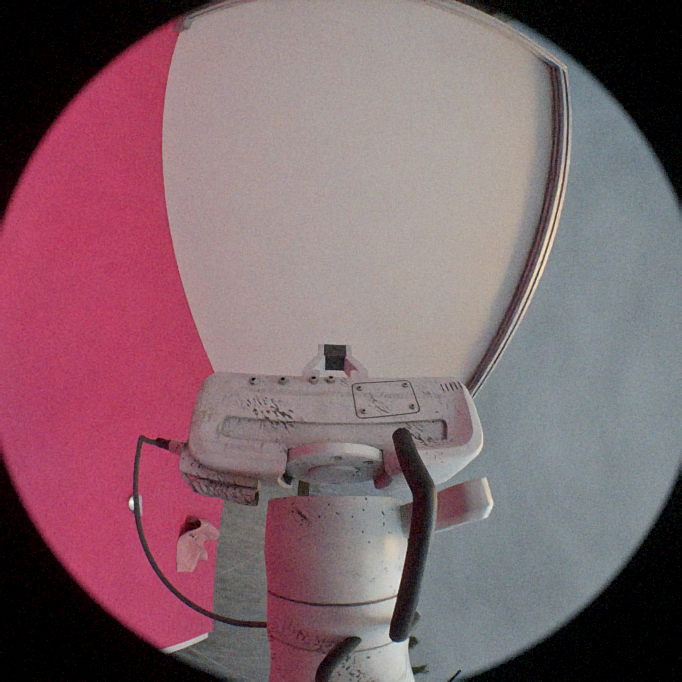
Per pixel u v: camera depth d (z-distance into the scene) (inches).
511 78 7.21
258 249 20.31
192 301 23.39
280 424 5.23
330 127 13.52
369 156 15.27
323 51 8.17
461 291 23.65
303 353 28.88
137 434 13.77
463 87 9.72
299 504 3.23
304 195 17.38
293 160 15.28
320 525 2.87
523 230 18.47
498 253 20.51
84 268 8.11
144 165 10.88
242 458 4.32
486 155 14.08
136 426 13.85
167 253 18.20
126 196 10.35
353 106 12.24
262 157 14.81
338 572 2.24
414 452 2.10
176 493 17.35
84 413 8.13
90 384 9.18
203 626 7.77
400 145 14.51
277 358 29.34
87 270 8.44
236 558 36.57
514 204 16.81
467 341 28.38
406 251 20.90
